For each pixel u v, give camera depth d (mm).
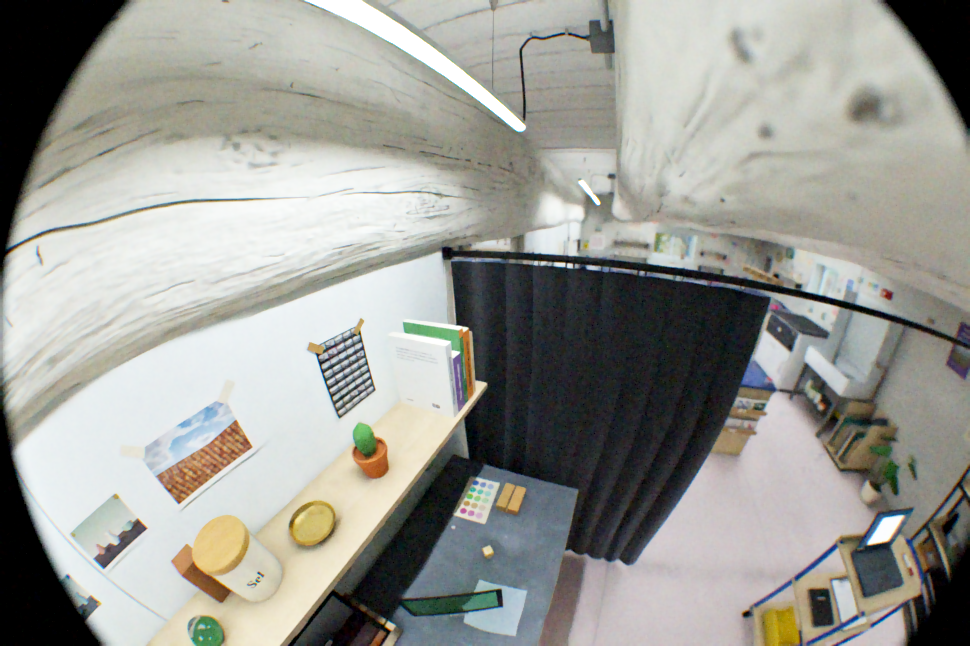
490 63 656
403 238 710
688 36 87
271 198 351
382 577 735
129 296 179
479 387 944
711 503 1702
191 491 287
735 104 106
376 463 556
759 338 3560
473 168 948
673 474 1013
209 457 331
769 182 145
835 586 535
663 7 81
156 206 189
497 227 1302
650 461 1025
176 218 218
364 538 445
